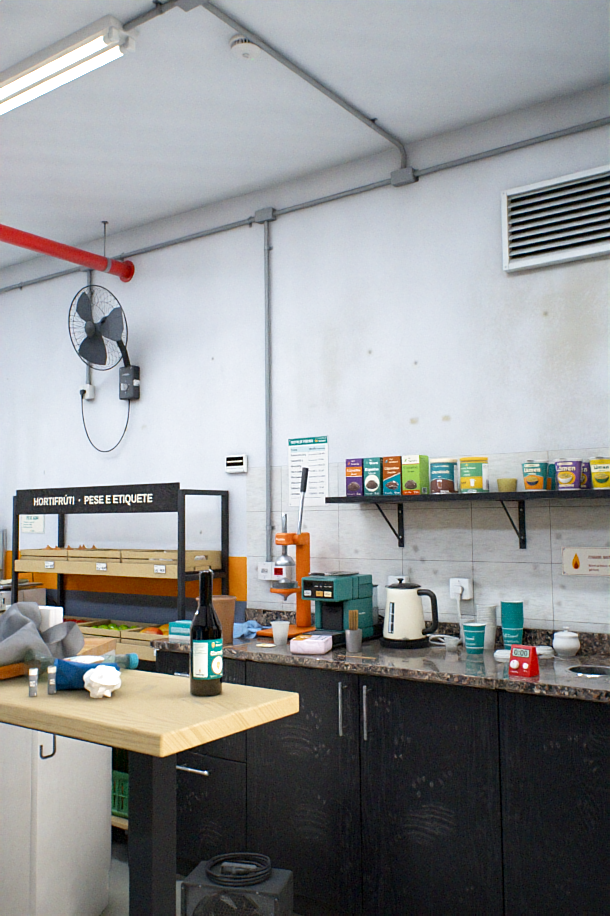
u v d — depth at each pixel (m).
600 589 2.828
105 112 3.078
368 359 3.423
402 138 3.317
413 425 3.284
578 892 2.262
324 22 2.533
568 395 2.929
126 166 3.551
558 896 2.292
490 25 2.558
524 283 3.047
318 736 2.783
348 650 2.899
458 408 3.174
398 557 3.290
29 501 4.182
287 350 3.673
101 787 2.922
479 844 2.433
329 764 2.752
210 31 2.574
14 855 2.423
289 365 3.662
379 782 2.639
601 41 2.652
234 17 2.503
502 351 3.082
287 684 2.870
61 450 4.549
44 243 3.859
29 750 2.441
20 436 4.772
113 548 4.261
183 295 4.068
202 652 1.500
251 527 3.736
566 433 2.926
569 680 2.360
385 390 3.368
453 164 3.219
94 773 2.861
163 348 4.129
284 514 3.356
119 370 4.236
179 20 2.515
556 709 2.324
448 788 2.500
